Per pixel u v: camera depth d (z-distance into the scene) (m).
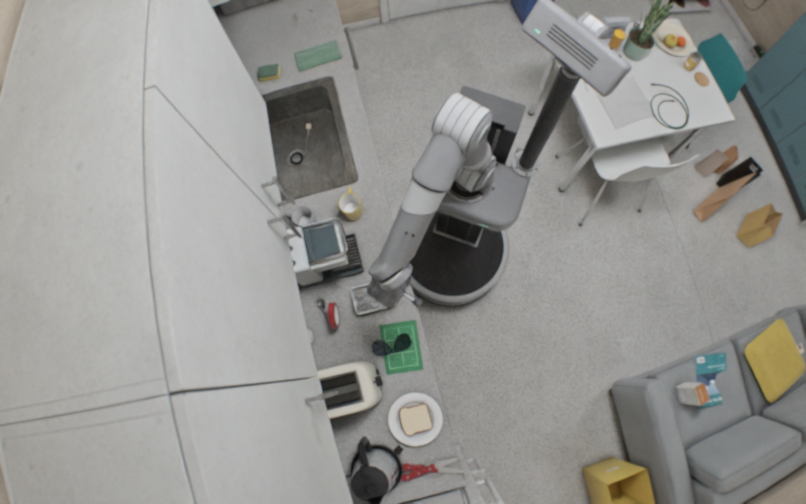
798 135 2.449
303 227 1.425
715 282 2.555
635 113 2.007
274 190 1.127
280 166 1.941
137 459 0.409
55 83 0.530
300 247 1.417
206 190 0.650
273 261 0.951
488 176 1.230
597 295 2.542
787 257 2.592
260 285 0.814
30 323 0.444
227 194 0.748
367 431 1.515
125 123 0.507
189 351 0.472
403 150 2.763
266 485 0.559
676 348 2.460
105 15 0.559
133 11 0.558
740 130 2.827
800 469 1.605
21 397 0.421
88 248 0.467
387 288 1.073
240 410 0.562
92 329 0.443
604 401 2.394
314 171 1.933
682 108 2.023
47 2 0.580
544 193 2.694
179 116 0.594
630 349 2.463
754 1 2.794
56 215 0.478
